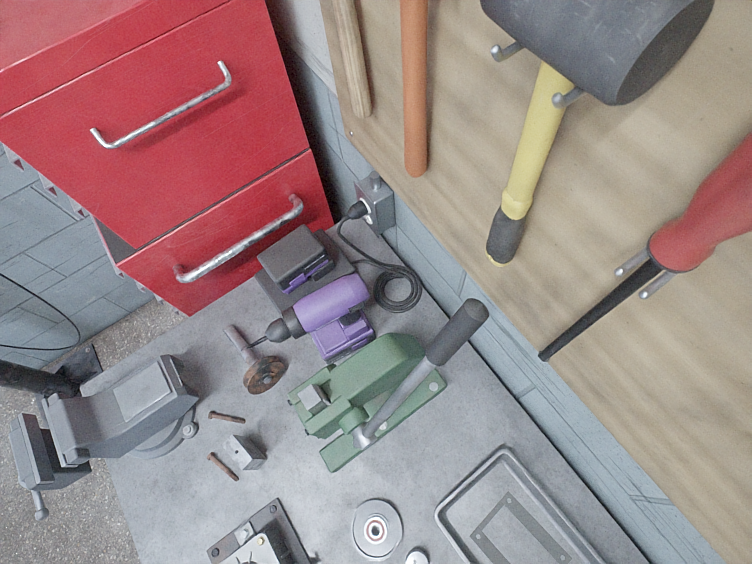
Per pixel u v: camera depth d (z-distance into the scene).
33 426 0.698
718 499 0.407
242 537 0.730
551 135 0.281
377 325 0.893
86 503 1.642
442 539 0.724
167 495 0.792
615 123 0.271
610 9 0.178
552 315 0.482
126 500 0.795
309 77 0.806
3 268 1.416
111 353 1.893
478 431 0.790
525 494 0.737
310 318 0.674
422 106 0.424
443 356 0.392
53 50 0.504
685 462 0.419
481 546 0.711
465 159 0.453
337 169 1.016
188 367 0.892
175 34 0.569
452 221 0.572
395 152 0.606
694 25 0.185
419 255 0.843
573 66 0.201
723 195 0.194
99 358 1.888
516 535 0.714
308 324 0.677
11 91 0.510
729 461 0.362
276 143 0.820
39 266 1.492
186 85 0.630
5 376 1.495
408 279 0.923
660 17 0.168
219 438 0.827
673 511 0.536
